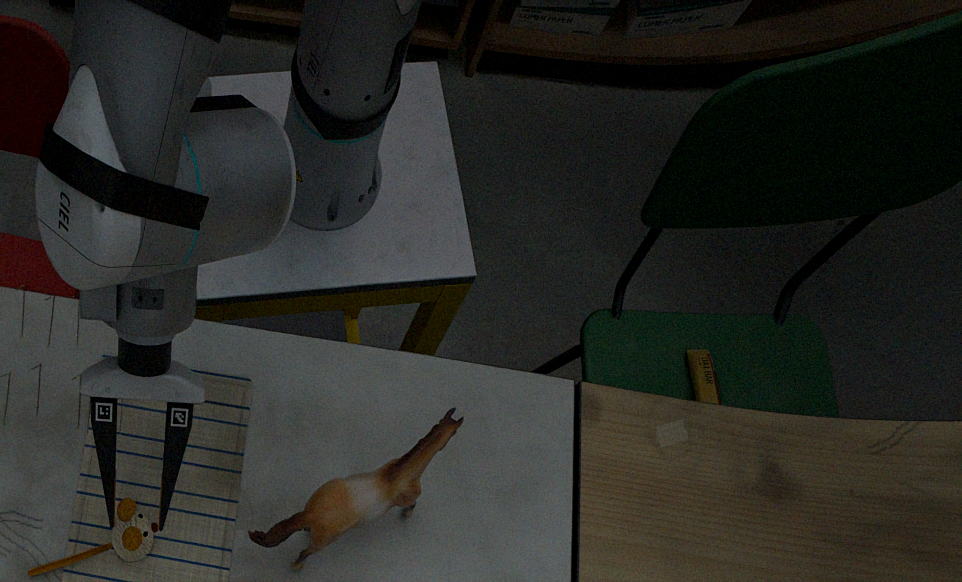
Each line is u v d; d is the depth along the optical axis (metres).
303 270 1.052
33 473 0.992
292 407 1.005
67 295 1.370
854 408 1.772
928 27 1.034
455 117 1.980
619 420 0.991
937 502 0.957
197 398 0.833
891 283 1.837
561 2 1.866
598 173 1.933
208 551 0.960
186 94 0.544
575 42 1.915
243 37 2.052
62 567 0.962
